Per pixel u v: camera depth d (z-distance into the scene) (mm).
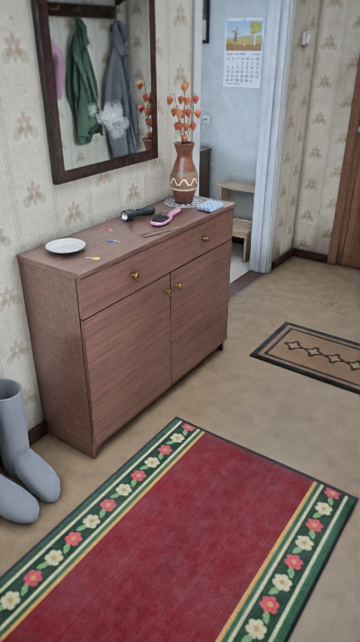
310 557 1650
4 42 1548
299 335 2878
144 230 2022
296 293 3368
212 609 1500
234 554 1658
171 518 1780
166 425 2206
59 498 1866
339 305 3216
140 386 2138
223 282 2498
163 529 1741
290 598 1530
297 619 1476
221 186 3871
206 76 3806
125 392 2058
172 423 2218
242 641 1423
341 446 2104
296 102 3298
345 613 1499
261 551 1668
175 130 2212
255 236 3577
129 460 2024
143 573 1599
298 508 1819
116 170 2096
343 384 2470
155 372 2206
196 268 2247
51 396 2036
